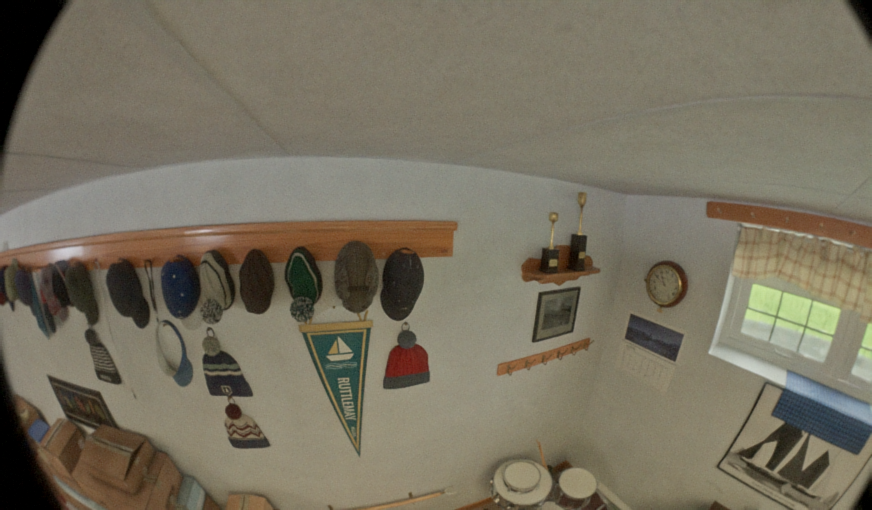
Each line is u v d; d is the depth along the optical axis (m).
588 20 0.156
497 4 0.156
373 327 0.984
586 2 0.134
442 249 1.018
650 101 0.274
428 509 1.330
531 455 1.602
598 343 1.606
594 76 0.251
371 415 1.044
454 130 0.547
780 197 0.496
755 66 0.109
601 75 0.245
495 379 1.283
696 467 0.854
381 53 0.236
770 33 0.062
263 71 0.227
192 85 0.196
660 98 0.257
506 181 1.099
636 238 1.420
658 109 0.286
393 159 0.895
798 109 0.113
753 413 0.646
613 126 0.404
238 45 0.161
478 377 1.235
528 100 0.357
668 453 1.055
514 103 0.375
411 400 1.111
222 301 0.656
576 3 0.138
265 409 0.844
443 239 1.014
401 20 0.180
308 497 0.975
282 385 0.866
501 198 1.104
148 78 0.132
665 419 1.137
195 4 0.080
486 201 1.078
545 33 0.188
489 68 0.271
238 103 0.296
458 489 1.386
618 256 1.519
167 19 0.075
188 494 0.535
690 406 1.007
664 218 1.235
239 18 0.123
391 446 1.116
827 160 0.145
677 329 1.156
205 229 0.634
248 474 0.823
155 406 0.596
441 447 1.241
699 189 0.808
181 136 0.354
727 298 0.959
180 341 0.643
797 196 0.400
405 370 1.043
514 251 1.178
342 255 0.795
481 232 1.095
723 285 0.920
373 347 0.997
